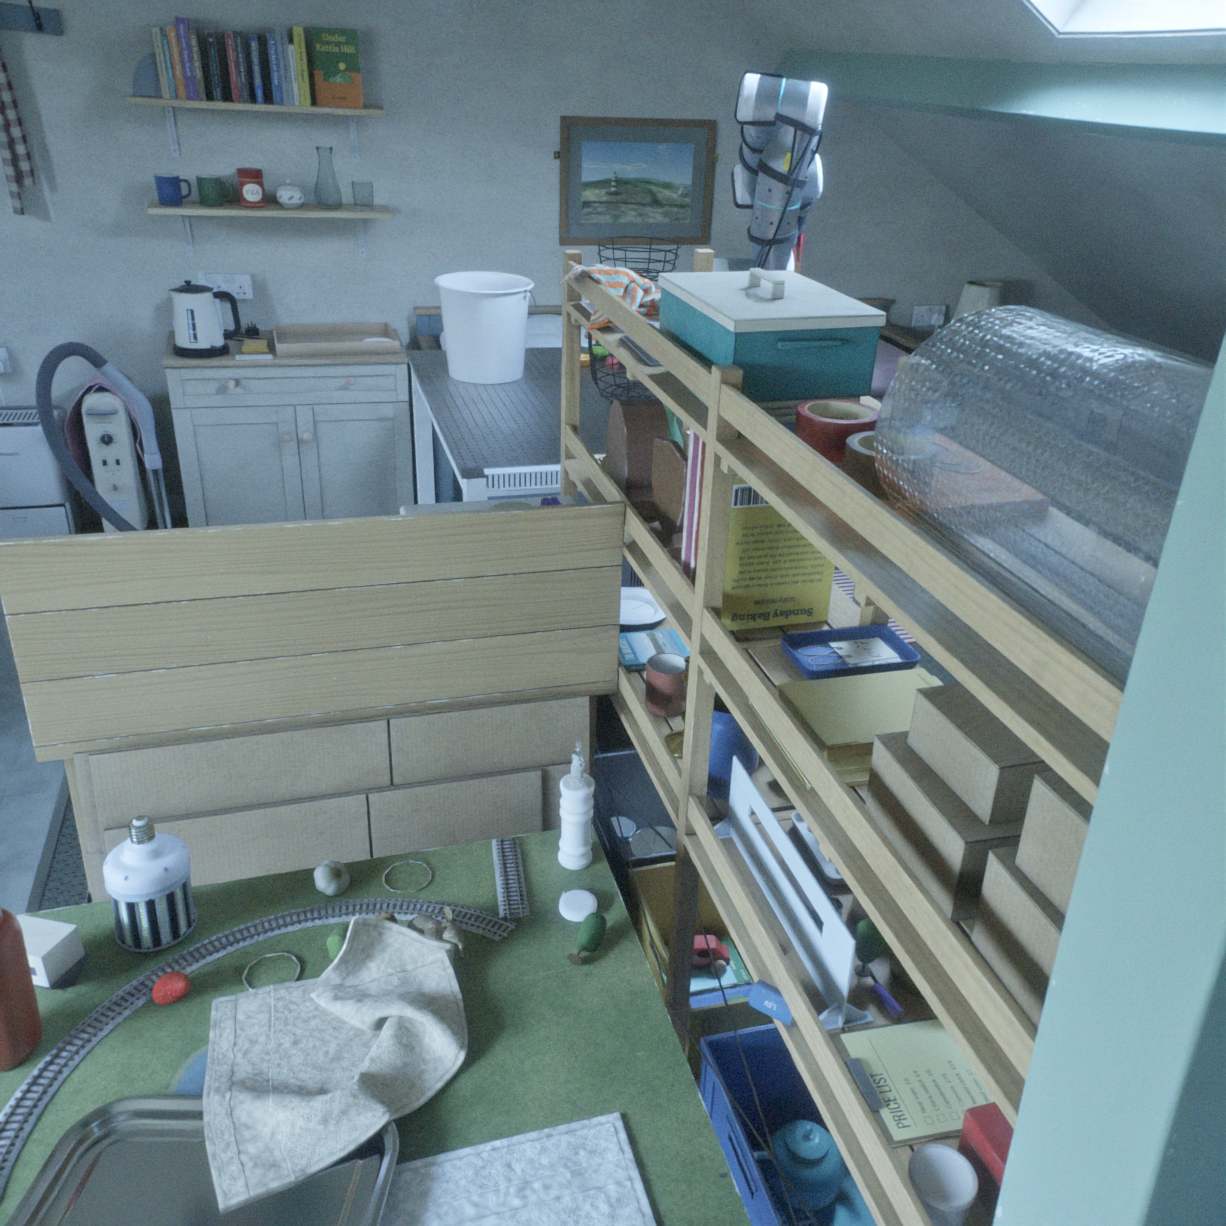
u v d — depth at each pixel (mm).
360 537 1826
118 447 3977
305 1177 1205
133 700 1843
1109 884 639
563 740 2019
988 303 4862
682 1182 1221
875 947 1486
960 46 3301
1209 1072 608
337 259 4337
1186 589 563
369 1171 1215
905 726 1404
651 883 2356
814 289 1653
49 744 1838
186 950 1487
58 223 4051
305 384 4059
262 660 1873
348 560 1838
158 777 1838
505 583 1933
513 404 3081
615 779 2730
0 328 4144
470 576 1909
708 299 1564
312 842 1927
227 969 1465
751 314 1489
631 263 4647
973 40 3200
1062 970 688
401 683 1962
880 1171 1213
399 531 1840
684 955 1880
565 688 2058
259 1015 1395
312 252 4303
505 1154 1238
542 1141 1253
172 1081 1315
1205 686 557
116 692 1830
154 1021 1390
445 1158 1232
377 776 1942
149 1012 1402
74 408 4001
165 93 3807
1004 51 3135
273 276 4303
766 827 1615
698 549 1584
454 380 3264
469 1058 1351
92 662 1798
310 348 4038
